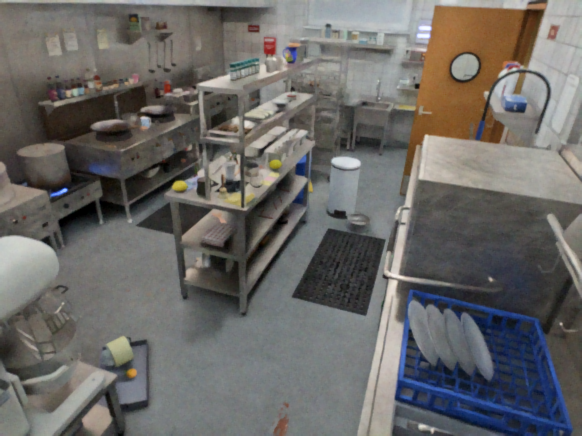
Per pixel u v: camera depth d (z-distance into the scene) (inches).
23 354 70.80
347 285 129.70
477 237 61.92
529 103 115.89
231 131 97.25
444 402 51.17
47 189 139.19
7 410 58.95
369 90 252.80
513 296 64.32
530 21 149.59
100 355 98.33
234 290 113.45
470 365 55.71
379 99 250.82
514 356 58.48
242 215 99.61
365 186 202.97
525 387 53.69
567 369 57.62
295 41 253.74
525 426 46.86
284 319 115.05
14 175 146.92
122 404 85.49
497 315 66.77
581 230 39.49
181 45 227.86
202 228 118.74
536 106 108.32
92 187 149.24
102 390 73.12
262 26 256.94
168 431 83.89
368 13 235.10
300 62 128.44
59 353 63.72
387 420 49.37
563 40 96.88
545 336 63.37
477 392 50.76
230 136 93.45
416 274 68.37
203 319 113.76
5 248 57.13
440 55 163.17
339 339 108.97
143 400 87.86
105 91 166.71
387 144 263.99
